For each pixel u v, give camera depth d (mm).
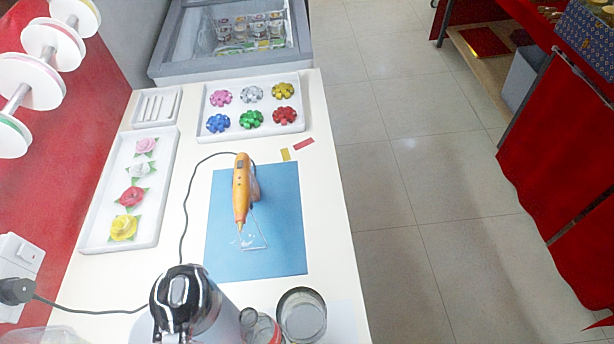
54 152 704
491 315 1380
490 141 1954
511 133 1676
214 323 419
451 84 2293
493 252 1544
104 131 893
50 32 590
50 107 585
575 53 1257
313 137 880
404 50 2582
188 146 898
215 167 844
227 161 853
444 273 1504
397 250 1589
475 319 1376
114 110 953
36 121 664
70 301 659
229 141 897
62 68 648
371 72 2445
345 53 2620
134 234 738
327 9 3076
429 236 1620
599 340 1290
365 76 2422
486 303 1411
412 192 1782
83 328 624
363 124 2124
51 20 598
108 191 819
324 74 2475
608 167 1141
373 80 2386
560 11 1445
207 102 999
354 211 1740
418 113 2145
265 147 872
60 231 696
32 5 685
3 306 512
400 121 2114
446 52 2523
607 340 1288
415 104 2198
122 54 1065
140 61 1186
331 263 665
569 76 1260
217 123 902
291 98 979
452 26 2449
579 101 1245
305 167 820
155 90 1034
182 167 853
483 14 2450
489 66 2130
